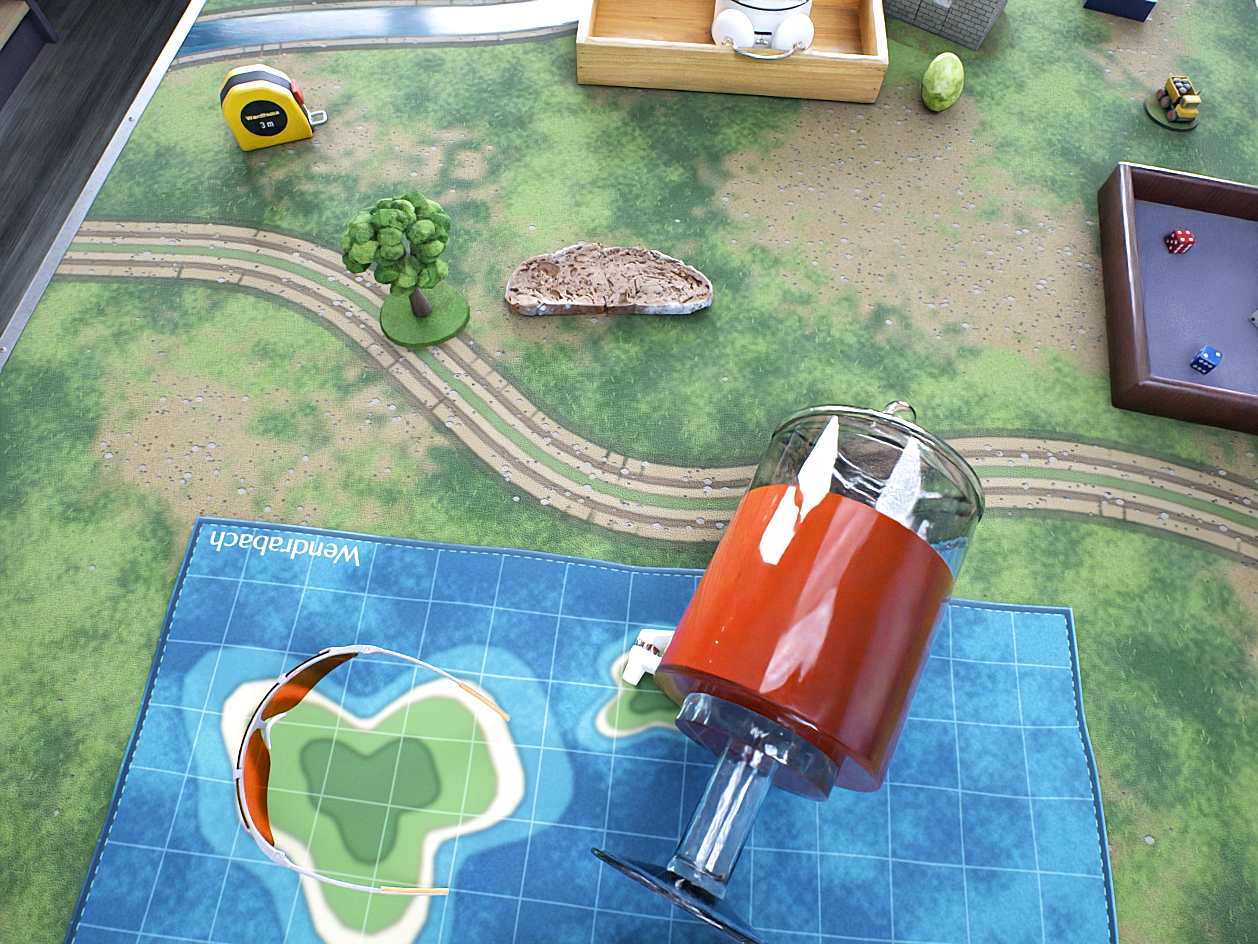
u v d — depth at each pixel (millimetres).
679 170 779
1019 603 601
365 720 556
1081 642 589
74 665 570
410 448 648
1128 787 546
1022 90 837
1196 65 860
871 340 699
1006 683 573
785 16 777
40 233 1872
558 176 774
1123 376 663
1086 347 700
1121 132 813
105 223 743
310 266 724
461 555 605
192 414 658
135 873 511
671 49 779
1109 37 876
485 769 544
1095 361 694
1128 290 681
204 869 514
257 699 560
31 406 659
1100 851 524
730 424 662
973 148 799
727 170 780
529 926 504
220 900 507
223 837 522
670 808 535
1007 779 545
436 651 576
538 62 842
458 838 525
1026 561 615
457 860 519
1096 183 782
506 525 621
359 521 621
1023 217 762
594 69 806
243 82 727
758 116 813
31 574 598
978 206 767
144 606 589
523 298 692
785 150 793
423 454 646
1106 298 718
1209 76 853
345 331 695
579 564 604
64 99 2062
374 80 827
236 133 759
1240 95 842
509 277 722
